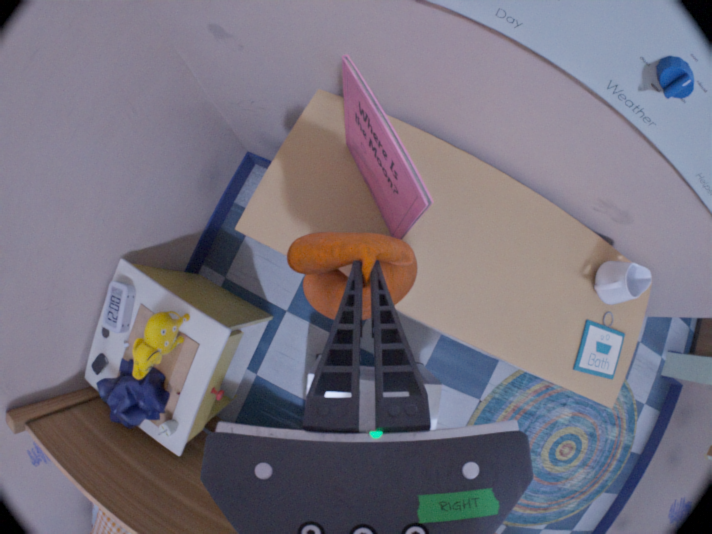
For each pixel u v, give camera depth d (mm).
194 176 923
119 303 655
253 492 76
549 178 460
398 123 509
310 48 433
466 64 332
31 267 424
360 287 157
